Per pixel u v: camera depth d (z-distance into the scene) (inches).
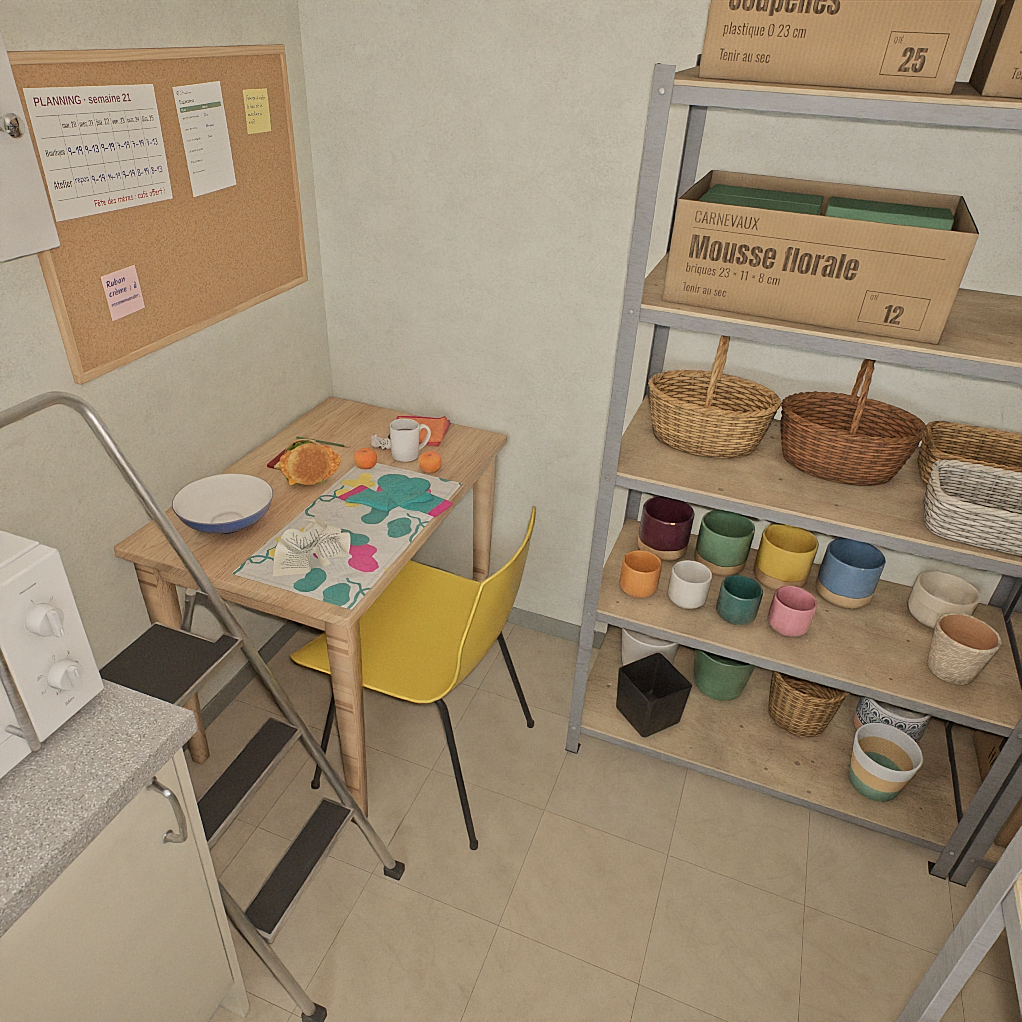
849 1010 67.19
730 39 51.77
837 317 56.44
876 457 65.54
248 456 82.86
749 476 68.47
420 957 68.91
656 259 75.15
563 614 102.25
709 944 71.13
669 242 73.21
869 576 76.13
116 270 61.96
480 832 79.36
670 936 71.54
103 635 70.68
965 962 32.36
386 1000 65.91
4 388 56.02
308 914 71.62
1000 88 48.47
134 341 65.29
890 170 64.91
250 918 62.41
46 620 39.07
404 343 90.13
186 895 51.72
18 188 47.37
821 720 83.81
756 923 72.99
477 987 67.08
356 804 71.93
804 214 53.99
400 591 82.52
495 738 89.52
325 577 66.25
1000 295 65.72
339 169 82.30
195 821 50.59
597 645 102.46
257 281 78.21
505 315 83.78
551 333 82.90
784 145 66.69
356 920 71.36
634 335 61.15
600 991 67.31
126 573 71.50
